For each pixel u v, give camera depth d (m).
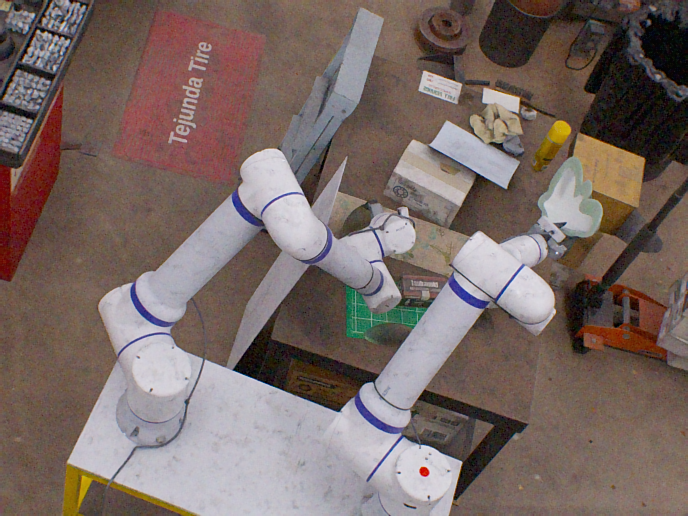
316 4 5.136
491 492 4.013
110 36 4.738
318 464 3.211
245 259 4.297
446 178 3.679
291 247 2.698
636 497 4.143
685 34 4.777
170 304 2.968
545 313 2.773
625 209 4.100
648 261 4.777
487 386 3.440
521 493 4.039
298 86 4.839
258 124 4.672
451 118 4.010
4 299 3.965
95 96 4.548
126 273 4.140
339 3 5.176
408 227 3.257
